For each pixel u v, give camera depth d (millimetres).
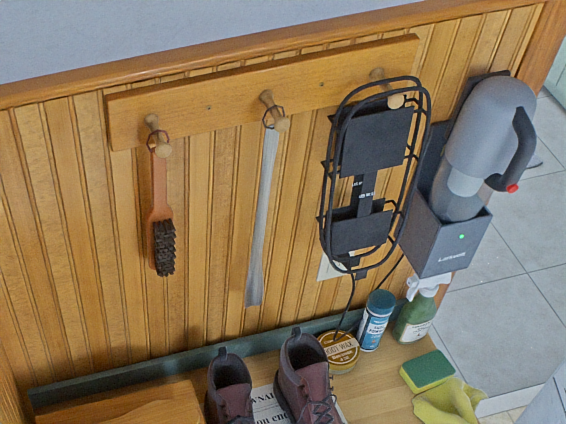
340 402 1512
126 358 1538
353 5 984
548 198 2952
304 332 1561
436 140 1206
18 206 1121
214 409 1402
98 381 1521
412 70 1087
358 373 1547
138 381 1559
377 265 1261
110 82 958
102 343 1472
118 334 1460
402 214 1216
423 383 1487
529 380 2496
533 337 2590
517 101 1038
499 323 2632
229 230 1286
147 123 1017
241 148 1134
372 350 1573
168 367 1542
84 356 1494
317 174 1223
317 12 980
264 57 1006
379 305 1456
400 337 1563
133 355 1535
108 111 996
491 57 1102
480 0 997
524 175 3030
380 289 1477
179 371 1566
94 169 1097
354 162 1119
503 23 1055
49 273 1263
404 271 1524
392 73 1058
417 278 1408
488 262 2789
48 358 1469
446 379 1508
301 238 1352
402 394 1513
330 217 1166
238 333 1564
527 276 2741
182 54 966
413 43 1022
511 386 2488
